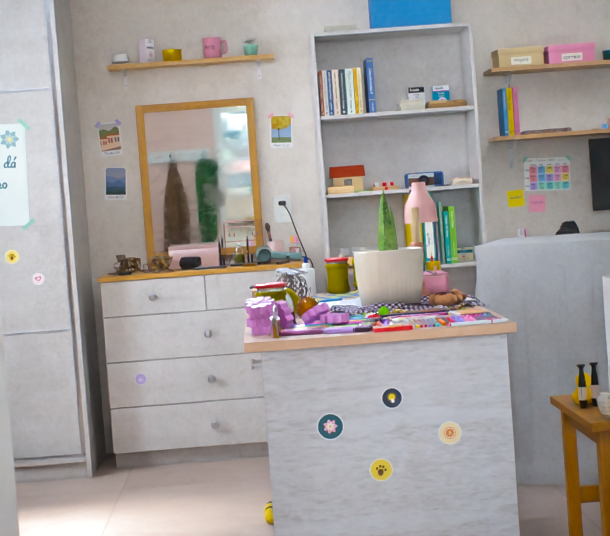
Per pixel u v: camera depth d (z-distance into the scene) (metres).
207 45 6.498
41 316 6.080
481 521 3.718
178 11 6.577
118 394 6.203
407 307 4.272
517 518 3.721
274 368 3.683
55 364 6.091
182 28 6.581
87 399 6.116
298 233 6.640
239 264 6.346
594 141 6.489
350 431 3.697
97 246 6.614
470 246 6.600
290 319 3.825
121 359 6.196
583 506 4.899
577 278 5.204
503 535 3.722
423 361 3.695
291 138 6.618
